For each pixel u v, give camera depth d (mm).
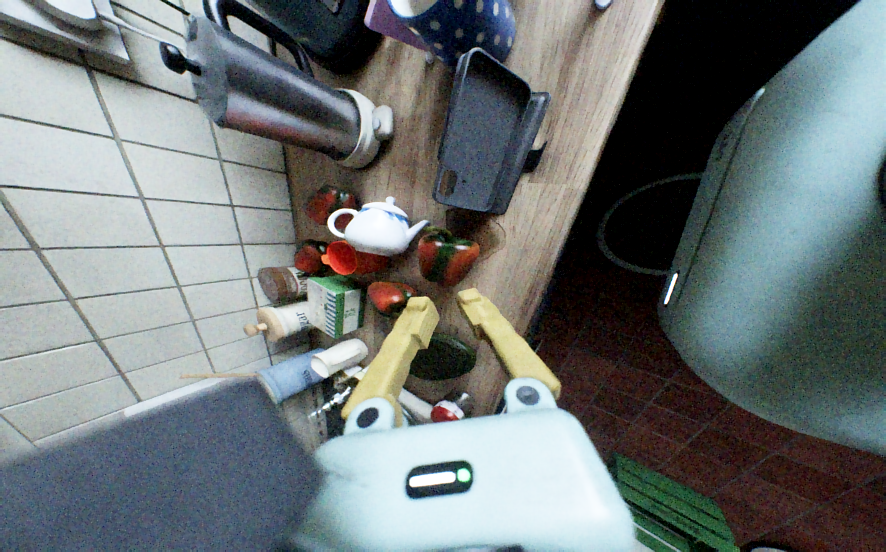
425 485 56
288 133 261
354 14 260
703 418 969
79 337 354
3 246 282
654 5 165
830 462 808
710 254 111
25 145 270
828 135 79
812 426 102
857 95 74
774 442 871
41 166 282
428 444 65
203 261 434
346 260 422
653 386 1035
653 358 1003
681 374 965
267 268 460
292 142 277
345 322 454
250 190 451
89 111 293
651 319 965
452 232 312
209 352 498
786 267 93
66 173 296
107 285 356
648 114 705
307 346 696
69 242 316
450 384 408
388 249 302
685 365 949
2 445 339
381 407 89
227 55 192
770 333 100
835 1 342
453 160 215
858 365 90
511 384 90
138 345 408
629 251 774
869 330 86
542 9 197
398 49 276
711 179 122
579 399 1245
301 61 266
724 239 105
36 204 288
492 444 63
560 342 1207
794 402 103
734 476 971
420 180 315
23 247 292
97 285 349
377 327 480
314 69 359
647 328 982
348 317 454
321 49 298
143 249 371
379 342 493
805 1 347
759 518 967
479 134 213
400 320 147
